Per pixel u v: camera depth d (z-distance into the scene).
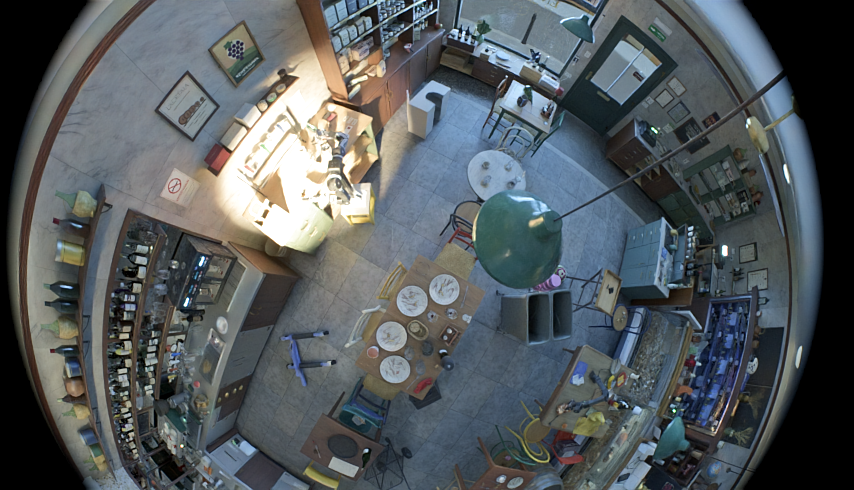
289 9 1.020
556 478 1.545
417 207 2.984
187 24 0.456
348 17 1.357
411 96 3.351
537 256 0.591
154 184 0.902
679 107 1.568
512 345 2.674
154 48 0.369
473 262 2.400
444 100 2.804
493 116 3.312
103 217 0.527
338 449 1.707
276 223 1.856
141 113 0.556
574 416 1.783
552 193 3.076
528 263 0.602
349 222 2.789
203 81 0.873
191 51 0.630
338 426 1.771
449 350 1.949
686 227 1.791
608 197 3.111
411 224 2.941
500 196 0.695
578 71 2.543
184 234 1.330
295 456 2.258
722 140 1.132
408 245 2.891
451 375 2.599
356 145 2.596
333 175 1.742
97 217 0.415
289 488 1.790
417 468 2.301
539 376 2.587
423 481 2.245
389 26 2.128
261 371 2.520
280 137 1.973
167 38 0.404
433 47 2.783
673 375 1.458
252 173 1.880
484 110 3.329
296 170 2.097
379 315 2.285
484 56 2.899
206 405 1.517
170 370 1.155
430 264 2.089
